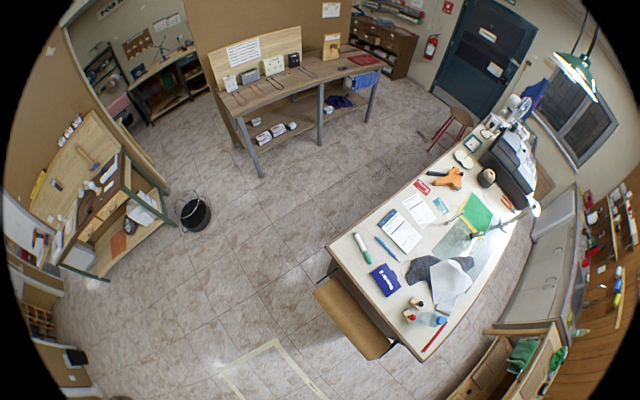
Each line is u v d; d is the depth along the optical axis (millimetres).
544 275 1081
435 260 686
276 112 1957
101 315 1029
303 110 1981
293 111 1969
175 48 1946
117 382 654
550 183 1660
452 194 868
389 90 2782
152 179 1503
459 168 948
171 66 2137
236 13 933
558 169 1463
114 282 1270
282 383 1128
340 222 1766
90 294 1090
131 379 779
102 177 851
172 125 2316
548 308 757
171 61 1764
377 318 840
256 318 1365
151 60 1782
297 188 1898
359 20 2471
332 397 1088
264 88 1293
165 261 1485
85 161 738
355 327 735
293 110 1977
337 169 2016
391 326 610
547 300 830
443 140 2342
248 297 1436
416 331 599
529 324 864
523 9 631
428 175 908
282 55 1294
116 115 1764
